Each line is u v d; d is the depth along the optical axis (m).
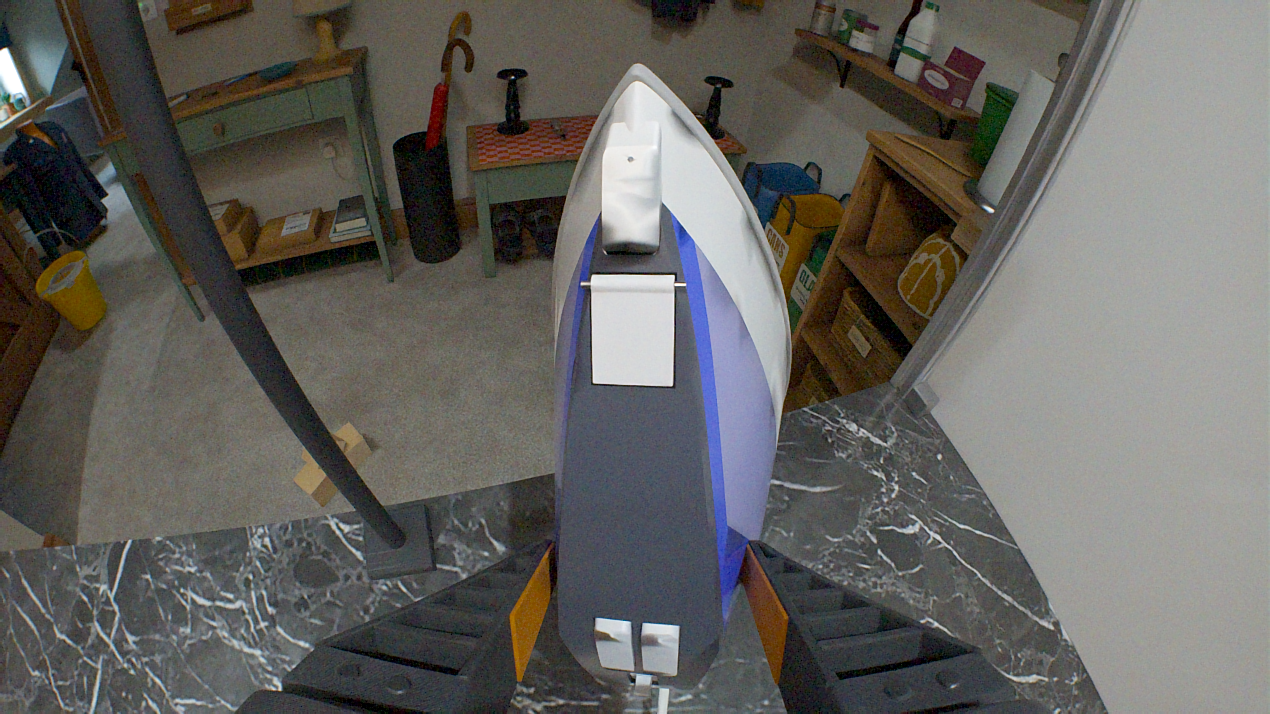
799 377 1.351
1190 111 0.182
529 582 0.114
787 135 1.710
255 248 1.407
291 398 0.207
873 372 1.003
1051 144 0.290
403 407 1.294
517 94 1.428
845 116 1.390
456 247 1.757
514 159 1.377
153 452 1.036
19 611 0.207
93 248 1.667
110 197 2.041
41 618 0.215
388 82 1.369
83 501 0.862
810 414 0.509
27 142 1.162
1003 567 0.387
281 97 1.031
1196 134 0.183
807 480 0.453
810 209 1.550
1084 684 0.289
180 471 1.021
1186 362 0.225
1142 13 0.188
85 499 0.868
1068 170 0.301
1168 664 0.214
